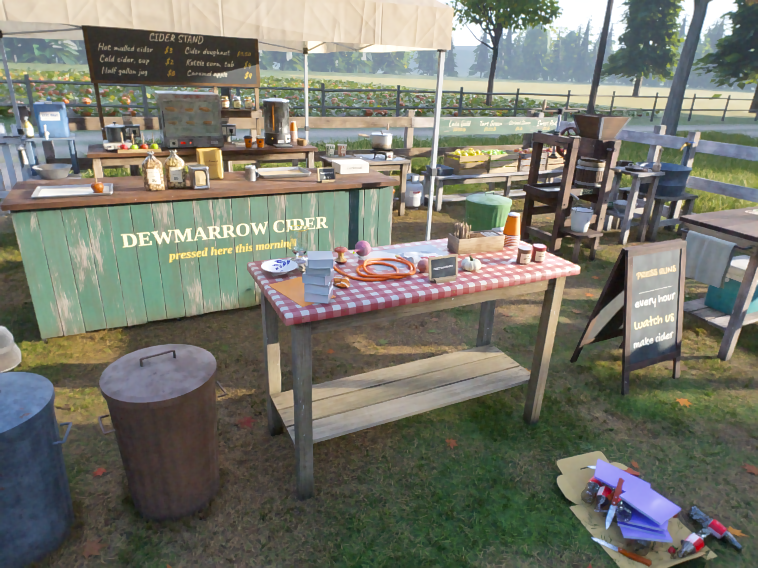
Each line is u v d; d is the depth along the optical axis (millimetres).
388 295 1998
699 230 3434
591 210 5149
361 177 4051
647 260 2936
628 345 2965
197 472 2039
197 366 1984
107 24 2667
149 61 5236
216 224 3527
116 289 3391
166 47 5257
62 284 3235
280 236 3766
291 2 2992
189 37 5315
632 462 2492
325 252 1895
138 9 2699
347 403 2432
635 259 2890
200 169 3390
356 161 4268
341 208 3903
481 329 2995
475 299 2240
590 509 2211
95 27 4940
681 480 2395
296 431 2083
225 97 5601
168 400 1821
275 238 3755
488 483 2323
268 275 2140
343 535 2037
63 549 1919
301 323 1876
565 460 2411
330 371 3123
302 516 2100
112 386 1855
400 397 2508
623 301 3195
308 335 1908
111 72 5127
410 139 7758
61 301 3269
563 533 2089
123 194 3242
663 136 6638
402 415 2371
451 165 6897
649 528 2025
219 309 3762
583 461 2420
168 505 2026
